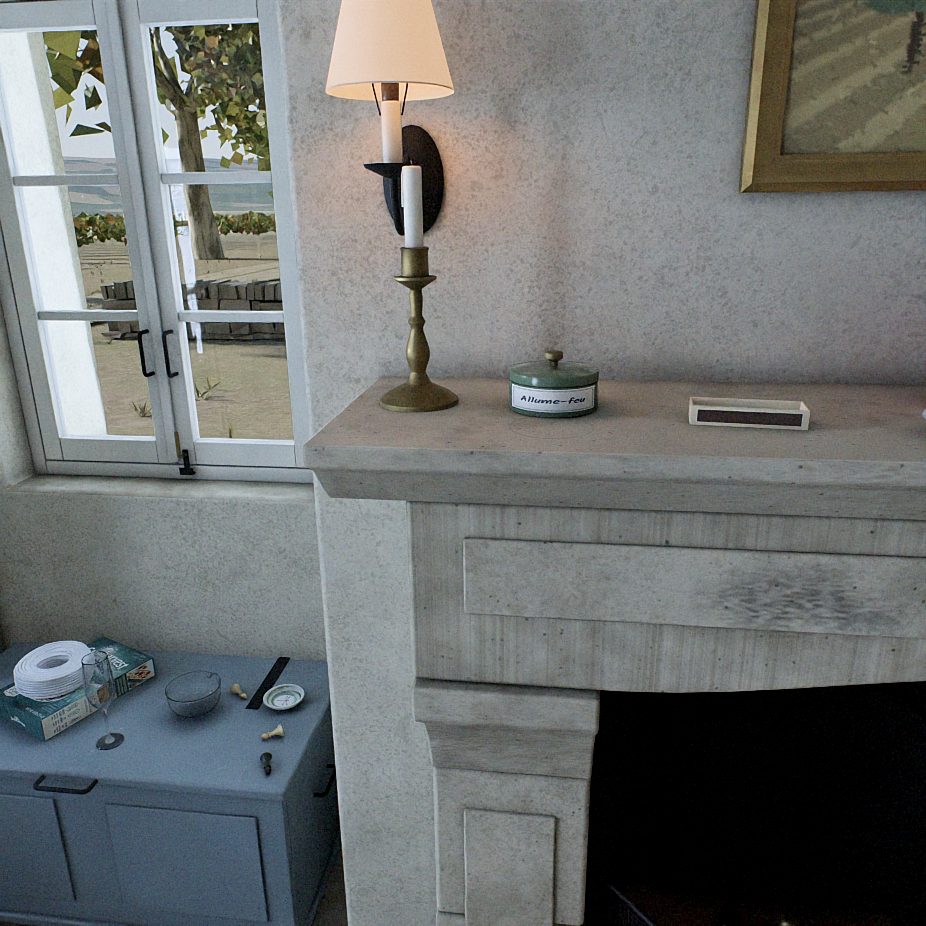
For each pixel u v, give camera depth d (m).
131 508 2.026
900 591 0.862
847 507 0.816
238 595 2.068
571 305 1.082
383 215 1.077
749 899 1.913
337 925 1.874
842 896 1.871
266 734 1.729
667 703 1.796
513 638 0.952
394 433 0.853
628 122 1.000
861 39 0.934
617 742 1.584
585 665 0.951
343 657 1.314
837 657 0.905
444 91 0.944
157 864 1.699
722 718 1.765
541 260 1.068
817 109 0.963
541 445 0.804
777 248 1.024
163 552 2.056
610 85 0.989
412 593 0.952
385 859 1.442
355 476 0.853
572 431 0.853
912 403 0.956
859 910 1.881
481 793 1.165
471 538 0.913
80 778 1.636
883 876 1.841
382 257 1.095
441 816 1.188
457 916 1.251
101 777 1.629
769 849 1.859
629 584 0.902
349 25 0.848
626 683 0.952
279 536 1.995
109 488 2.050
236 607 2.080
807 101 0.962
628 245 1.047
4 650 2.215
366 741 1.363
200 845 1.665
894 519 0.847
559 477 0.803
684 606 0.902
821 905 1.891
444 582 0.941
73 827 1.705
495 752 1.113
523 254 1.069
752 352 1.070
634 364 1.096
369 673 1.317
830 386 1.050
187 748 1.707
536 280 1.077
